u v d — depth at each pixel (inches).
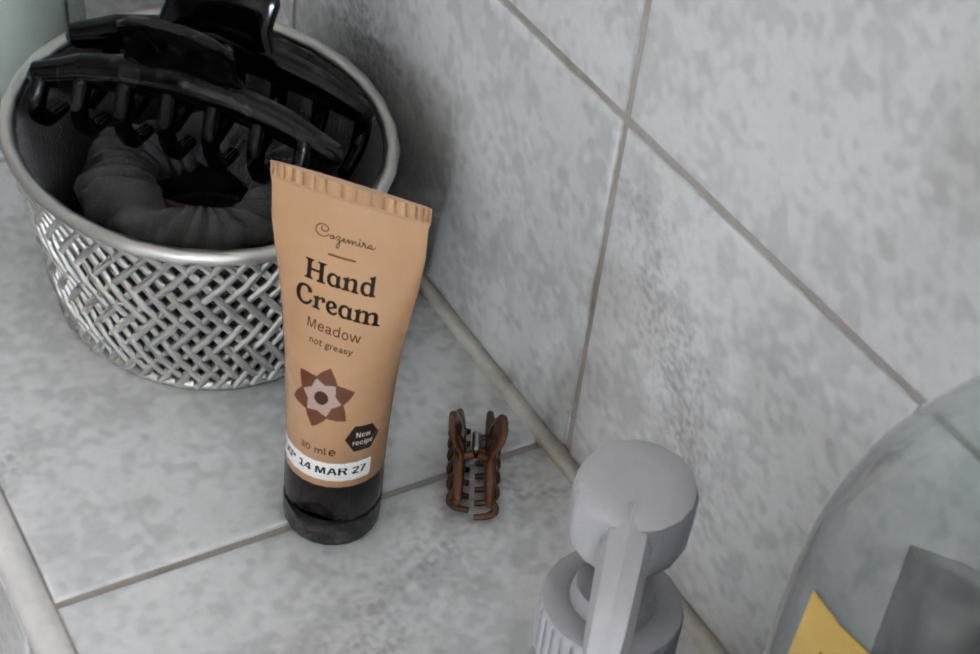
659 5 16.19
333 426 17.69
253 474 19.54
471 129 20.28
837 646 11.58
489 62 19.45
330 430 17.72
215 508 19.09
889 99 13.70
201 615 17.93
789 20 14.55
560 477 20.00
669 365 17.67
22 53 23.55
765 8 14.80
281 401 20.52
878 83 13.77
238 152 20.51
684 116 16.28
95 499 19.02
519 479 19.91
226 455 19.74
